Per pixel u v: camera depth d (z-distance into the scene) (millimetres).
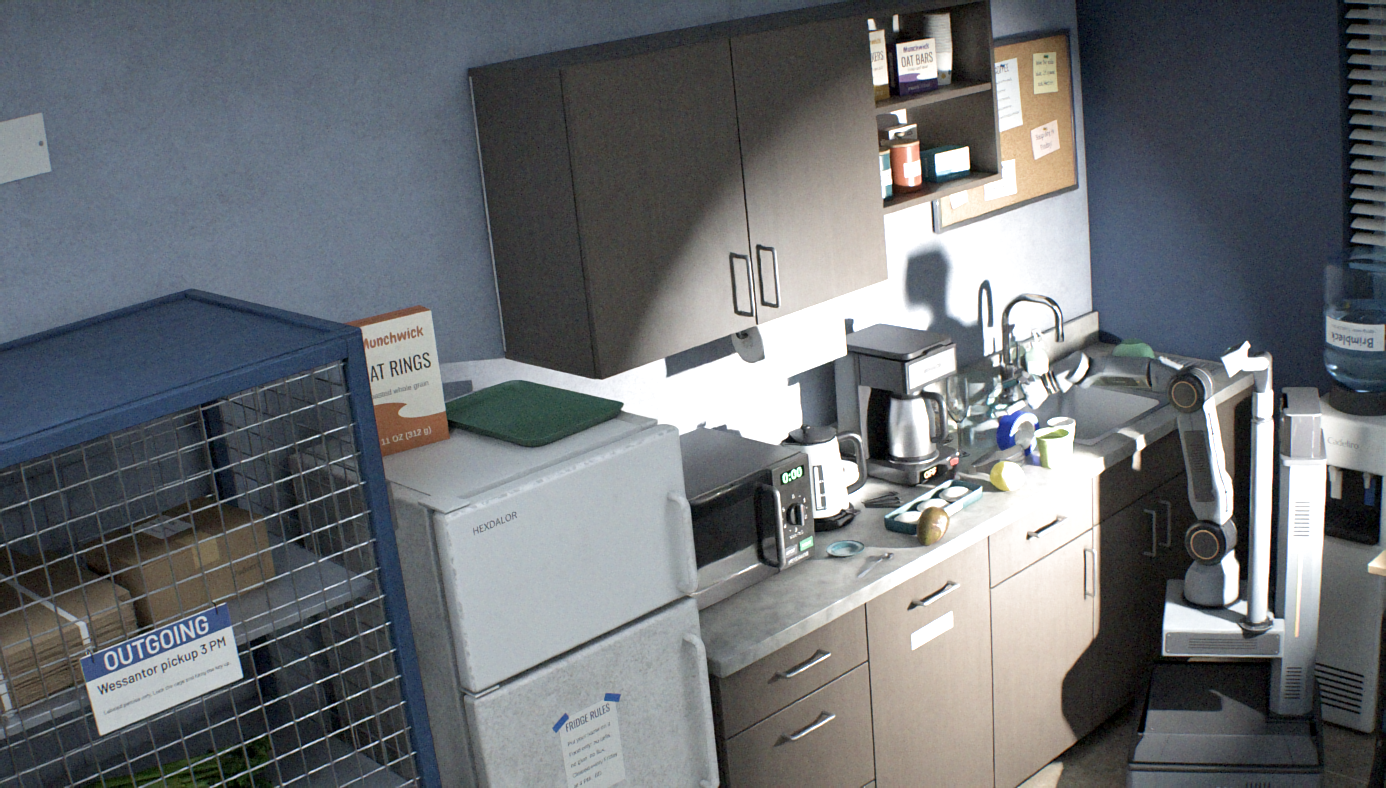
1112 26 4776
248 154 3095
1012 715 4115
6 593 2558
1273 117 4455
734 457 3696
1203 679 4294
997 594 3973
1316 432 3787
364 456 2601
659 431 3118
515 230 3430
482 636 2891
